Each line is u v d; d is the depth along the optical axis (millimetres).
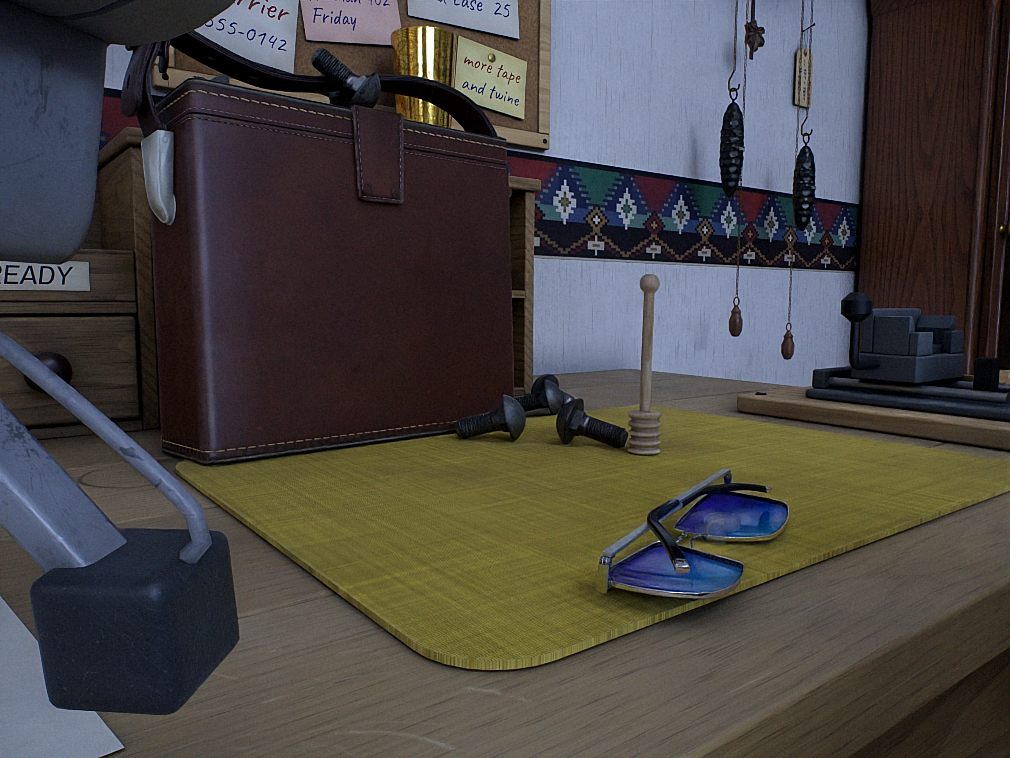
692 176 1131
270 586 256
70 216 127
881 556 290
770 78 1225
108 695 121
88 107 125
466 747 165
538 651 204
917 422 539
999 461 449
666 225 1106
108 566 124
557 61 957
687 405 702
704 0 1113
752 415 643
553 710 180
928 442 525
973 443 510
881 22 1358
